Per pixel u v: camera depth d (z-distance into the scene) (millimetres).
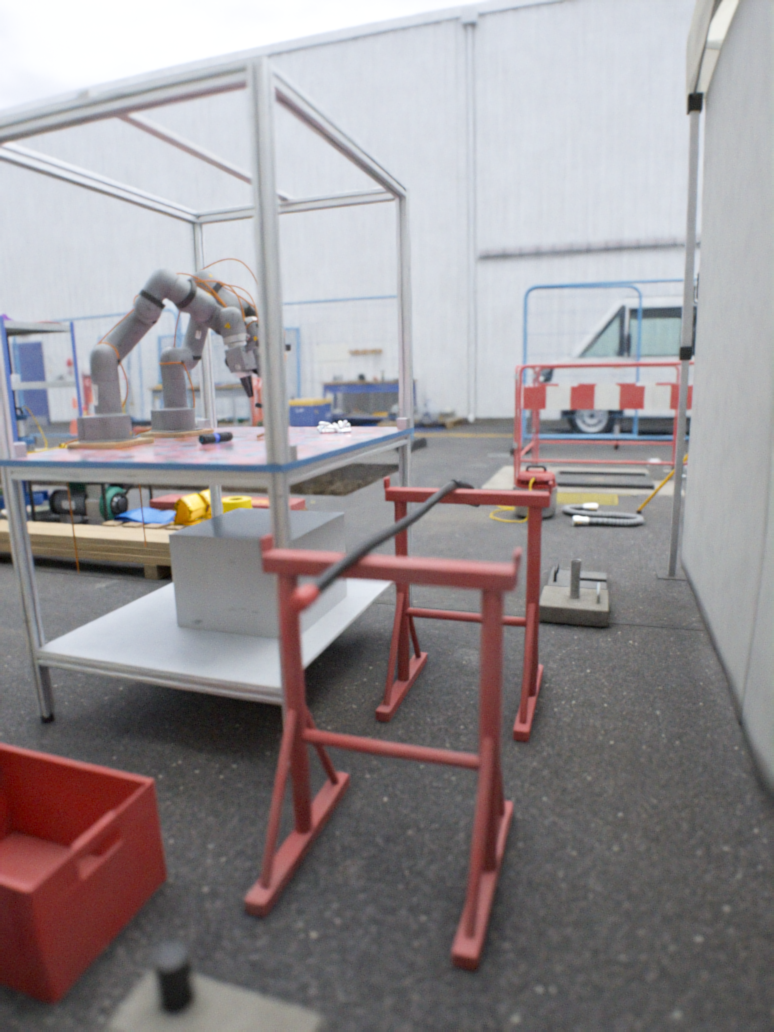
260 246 1308
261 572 1785
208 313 1932
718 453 2122
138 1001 759
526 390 5151
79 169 1828
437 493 1658
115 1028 723
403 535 1883
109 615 2021
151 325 2000
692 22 2375
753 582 1584
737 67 1867
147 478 1525
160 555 3134
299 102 1379
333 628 1880
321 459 1582
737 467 1815
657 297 8684
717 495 2114
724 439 2029
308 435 2095
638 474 6175
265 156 1266
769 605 1409
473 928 1045
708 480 2302
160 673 1636
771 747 1320
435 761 1182
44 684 1798
